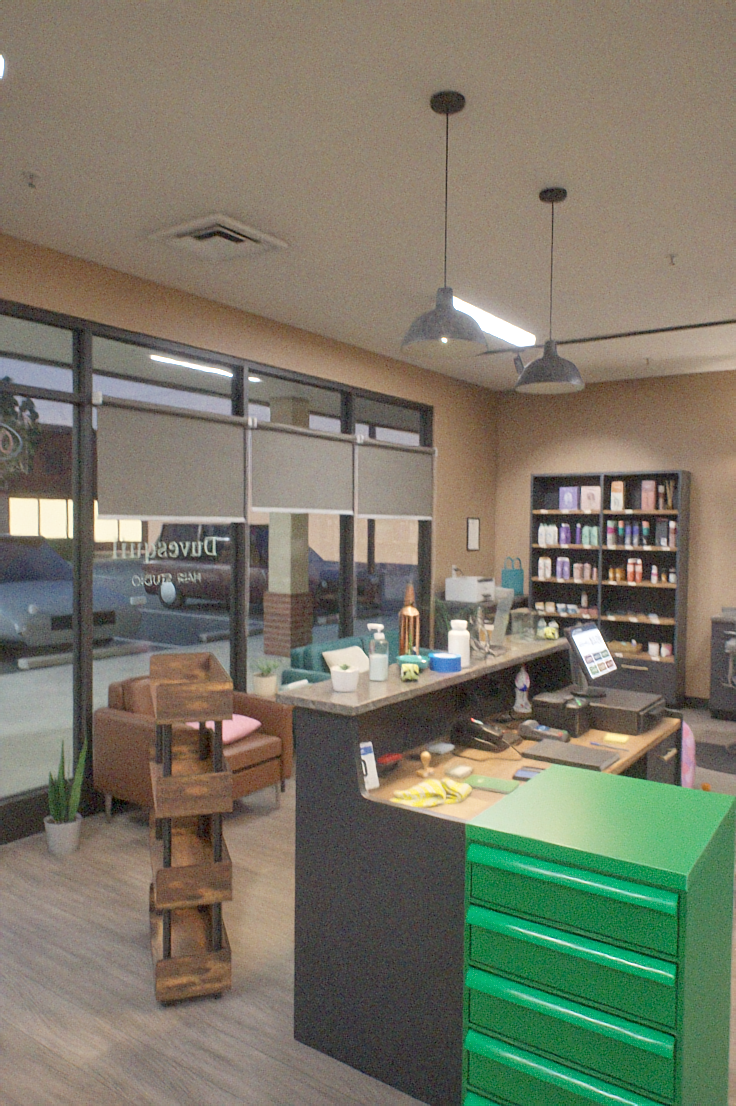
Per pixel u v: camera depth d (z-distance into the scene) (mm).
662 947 1409
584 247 3879
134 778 3982
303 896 2414
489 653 3179
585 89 2479
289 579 9488
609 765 2713
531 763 2732
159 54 2318
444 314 2472
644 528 6987
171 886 2573
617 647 7145
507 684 3526
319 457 5765
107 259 4132
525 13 2115
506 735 2975
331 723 2339
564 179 3123
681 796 1783
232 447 5052
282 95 2533
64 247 3959
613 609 7399
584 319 5222
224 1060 2350
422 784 2391
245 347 5110
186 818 3160
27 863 3688
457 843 2108
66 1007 2598
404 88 2485
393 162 2992
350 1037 2324
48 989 2697
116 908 3267
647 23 2152
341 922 2334
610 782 1875
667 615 7124
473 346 2654
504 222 3571
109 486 4304
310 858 2396
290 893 3417
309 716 2386
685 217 3491
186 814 2578
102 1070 2301
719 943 1662
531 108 2595
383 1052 2258
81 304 4129
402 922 2212
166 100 2570
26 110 2643
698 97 2518
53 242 3889
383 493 6438
